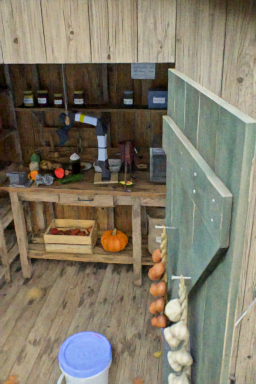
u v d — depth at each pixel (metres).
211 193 0.716
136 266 3.191
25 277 3.402
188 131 0.940
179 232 1.121
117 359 2.584
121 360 2.577
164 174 2.954
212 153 0.758
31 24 1.180
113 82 3.184
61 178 3.141
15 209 3.128
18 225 3.187
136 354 2.619
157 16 1.122
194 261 0.885
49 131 3.355
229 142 0.659
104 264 3.558
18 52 1.220
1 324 2.899
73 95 3.275
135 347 2.674
